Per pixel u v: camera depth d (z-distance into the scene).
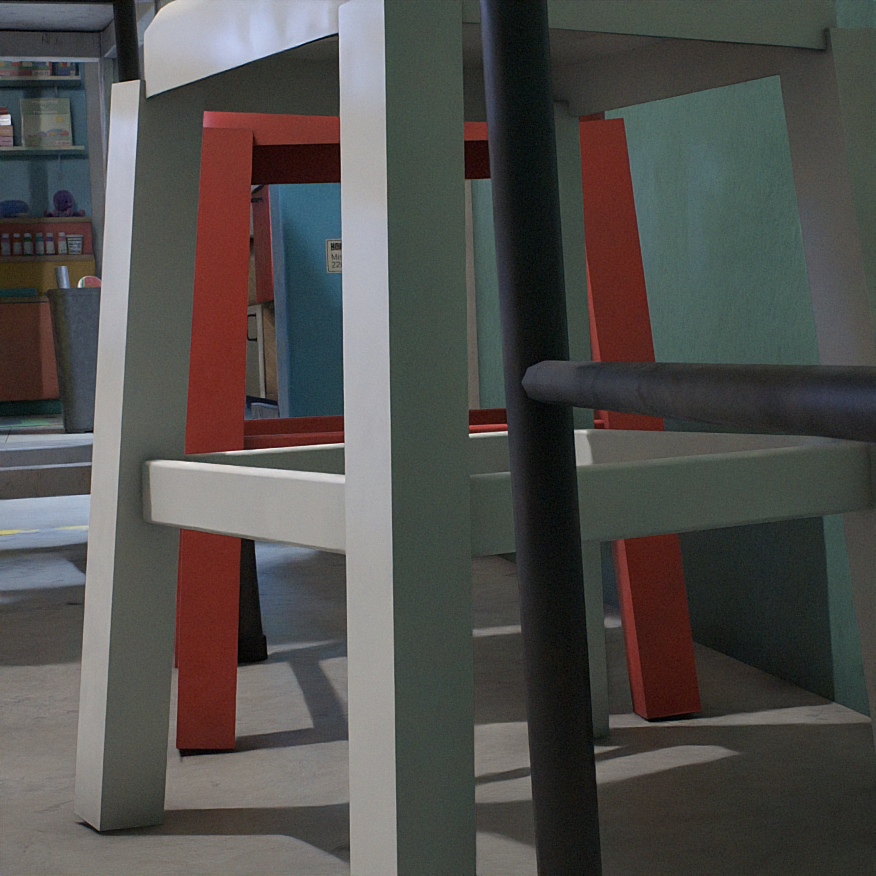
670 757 1.105
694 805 0.991
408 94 0.733
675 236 1.509
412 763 0.718
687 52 1.002
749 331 1.363
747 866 0.875
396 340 0.724
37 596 1.966
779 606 1.335
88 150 8.880
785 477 0.854
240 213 1.174
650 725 1.198
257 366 6.964
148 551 0.974
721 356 1.422
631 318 1.211
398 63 0.731
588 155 1.209
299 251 2.598
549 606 0.664
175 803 1.040
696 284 1.467
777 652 1.343
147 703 0.983
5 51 2.442
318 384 2.614
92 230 8.904
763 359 1.340
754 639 1.386
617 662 1.433
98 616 0.980
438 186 0.739
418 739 0.720
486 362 2.170
